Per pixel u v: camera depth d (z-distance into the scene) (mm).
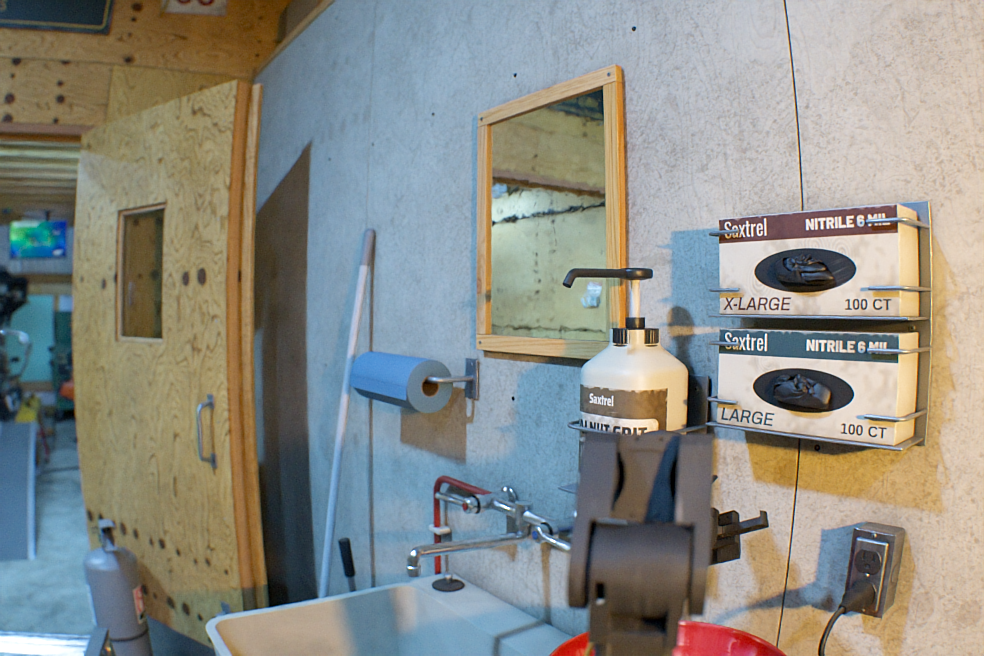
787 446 807
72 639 1098
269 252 2451
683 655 762
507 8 1275
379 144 1714
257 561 1916
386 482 1687
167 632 2062
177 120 1976
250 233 1901
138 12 2401
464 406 1397
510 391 1273
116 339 2133
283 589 2441
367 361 1475
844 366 670
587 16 1094
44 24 2147
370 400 1751
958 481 617
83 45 2271
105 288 2154
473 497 1239
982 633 567
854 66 715
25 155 3826
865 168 715
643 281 1010
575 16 1118
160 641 2088
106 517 2197
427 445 1519
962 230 619
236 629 1125
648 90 992
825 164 760
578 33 1113
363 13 1825
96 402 2194
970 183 608
